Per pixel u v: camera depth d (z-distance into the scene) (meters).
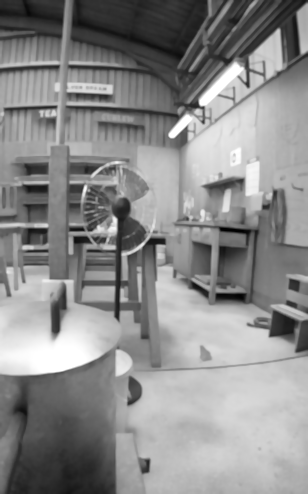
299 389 1.471
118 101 6.017
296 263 2.480
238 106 3.441
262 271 3.111
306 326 1.958
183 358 1.921
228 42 2.757
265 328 2.492
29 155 5.315
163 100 6.164
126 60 5.847
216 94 3.598
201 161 4.957
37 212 5.985
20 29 5.209
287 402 1.359
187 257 4.087
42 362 0.300
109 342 0.372
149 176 6.235
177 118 6.312
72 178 5.749
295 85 2.229
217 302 3.410
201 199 5.036
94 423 0.356
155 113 6.198
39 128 5.876
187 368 1.762
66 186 0.638
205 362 1.862
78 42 5.583
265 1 1.923
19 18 5.092
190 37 5.166
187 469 0.978
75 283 1.745
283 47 2.313
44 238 5.938
